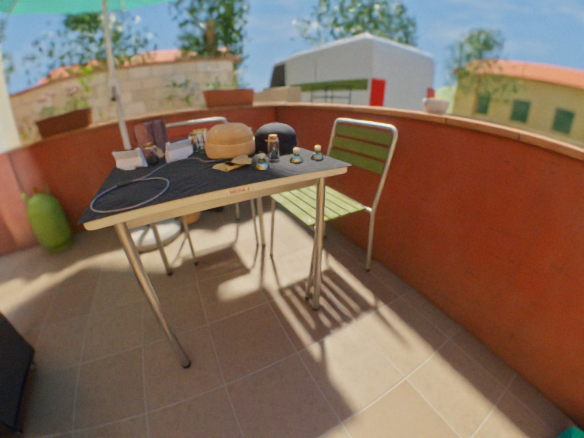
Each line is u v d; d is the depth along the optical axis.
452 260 0.990
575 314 0.528
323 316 1.113
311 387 0.813
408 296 1.203
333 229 1.838
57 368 0.763
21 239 1.529
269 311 1.144
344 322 1.077
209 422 0.689
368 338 0.994
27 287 1.178
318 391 0.799
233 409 0.736
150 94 3.477
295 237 1.742
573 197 0.504
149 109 3.584
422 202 1.074
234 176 0.659
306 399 0.773
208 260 1.506
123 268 1.417
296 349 0.959
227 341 0.990
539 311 0.654
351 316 1.107
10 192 1.341
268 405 0.754
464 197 0.874
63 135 1.438
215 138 0.805
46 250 1.577
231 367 0.883
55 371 0.748
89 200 1.781
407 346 0.943
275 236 1.757
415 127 0.996
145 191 0.578
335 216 1.069
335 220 1.804
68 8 1.152
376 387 0.798
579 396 0.481
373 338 0.993
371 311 1.129
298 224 1.914
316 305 1.126
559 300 0.582
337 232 1.798
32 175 1.426
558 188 0.543
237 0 4.361
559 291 0.581
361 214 1.512
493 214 0.777
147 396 0.744
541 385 0.636
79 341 0.909
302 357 0.926
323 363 0.900
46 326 0.946
